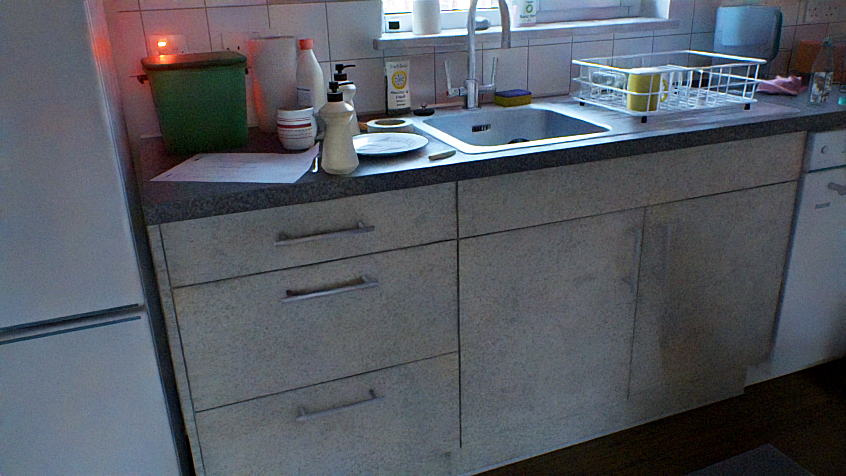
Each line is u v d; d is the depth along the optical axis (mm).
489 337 1625
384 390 1566
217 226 1300
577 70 2107
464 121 1854
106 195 1172
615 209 1635
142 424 1335
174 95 1475
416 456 1665
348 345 1492
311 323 1441
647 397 1992
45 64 1075
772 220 1843
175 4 1645
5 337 1194
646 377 1868
